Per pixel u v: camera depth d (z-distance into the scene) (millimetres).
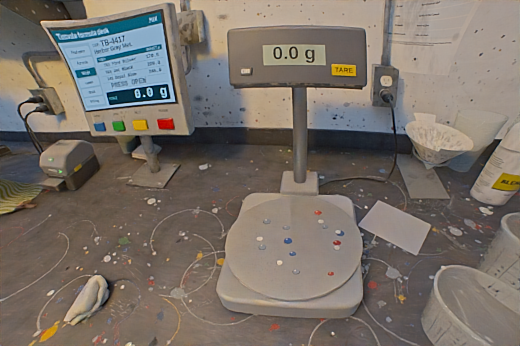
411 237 474
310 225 452
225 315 382
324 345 323
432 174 641
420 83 644
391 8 556
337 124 780
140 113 605
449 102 650
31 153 981
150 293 418
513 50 561
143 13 460
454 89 627
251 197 554
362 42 369
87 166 753
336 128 788
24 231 570
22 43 826
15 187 716
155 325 363
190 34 655
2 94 988
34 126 1066
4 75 926
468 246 435
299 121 485
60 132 1032
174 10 470
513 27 541
